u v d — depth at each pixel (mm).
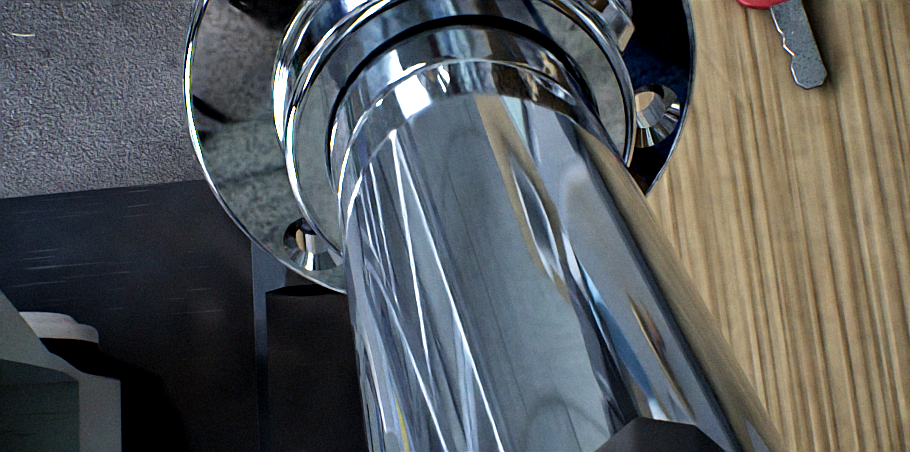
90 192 1146
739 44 371
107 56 1355
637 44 174
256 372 1087
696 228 362
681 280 111
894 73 363
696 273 360
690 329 101
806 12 370
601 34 156
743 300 357
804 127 364
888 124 361
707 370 96
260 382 1081
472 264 108
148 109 1337
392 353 108
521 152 123
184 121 1330
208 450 1088
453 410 95
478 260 108
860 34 367
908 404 346
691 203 364
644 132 182
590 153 127
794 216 359
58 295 1132
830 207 358
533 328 98
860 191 358
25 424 899
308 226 1032
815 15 369
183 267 1122
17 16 1377
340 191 143
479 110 131
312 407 1062
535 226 111
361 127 143
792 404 350
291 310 1080
